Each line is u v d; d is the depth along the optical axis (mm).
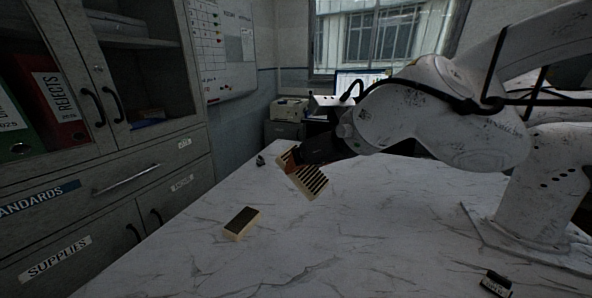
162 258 583
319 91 2558
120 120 767
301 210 737
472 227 663
